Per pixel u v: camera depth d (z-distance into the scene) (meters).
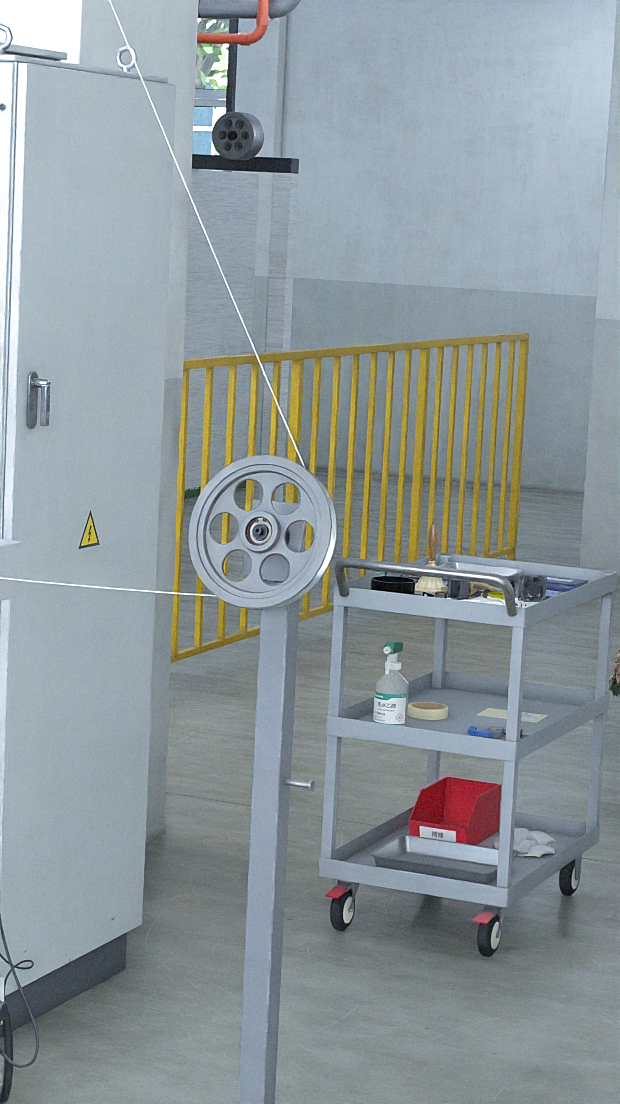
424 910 5.846
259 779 4.062
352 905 5.646
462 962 5.455
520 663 5.368
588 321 14.776
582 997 5.253
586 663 9.217
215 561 3.963
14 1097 4.507
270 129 15.351
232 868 6.129
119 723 5.075
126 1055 4.757
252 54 15.345
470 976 5.358
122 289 4.894
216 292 13.751
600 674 5.989
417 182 15.121
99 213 4.777
